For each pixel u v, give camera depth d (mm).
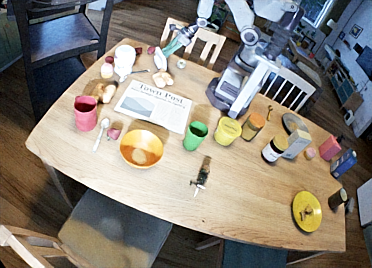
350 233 1713
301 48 3704
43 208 1036
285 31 345
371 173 2765
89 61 2019
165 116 842
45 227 963
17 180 1040
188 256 1209
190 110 923
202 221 632
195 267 1170
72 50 1041
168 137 794
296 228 715
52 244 550
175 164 732
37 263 294
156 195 639
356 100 3269
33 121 1370
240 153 864
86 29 1228
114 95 832
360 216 1875
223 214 670
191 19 3619
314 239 700
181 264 1159
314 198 819
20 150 1179
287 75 1384
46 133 618
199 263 1196
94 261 655
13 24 1346
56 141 618
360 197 2038
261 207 732
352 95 3239
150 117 813
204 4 775
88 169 609
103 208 821
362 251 1590
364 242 1686
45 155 571
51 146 599
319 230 737
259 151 910
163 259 1147
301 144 867
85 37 1162
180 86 1003
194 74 1105
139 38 2599
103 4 2799
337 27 4385
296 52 3360
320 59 5392
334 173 980
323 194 883
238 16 754
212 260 1233
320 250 669
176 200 650
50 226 986
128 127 760
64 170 577
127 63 785
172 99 916
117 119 765
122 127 751
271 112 1134
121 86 877
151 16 3195
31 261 291
